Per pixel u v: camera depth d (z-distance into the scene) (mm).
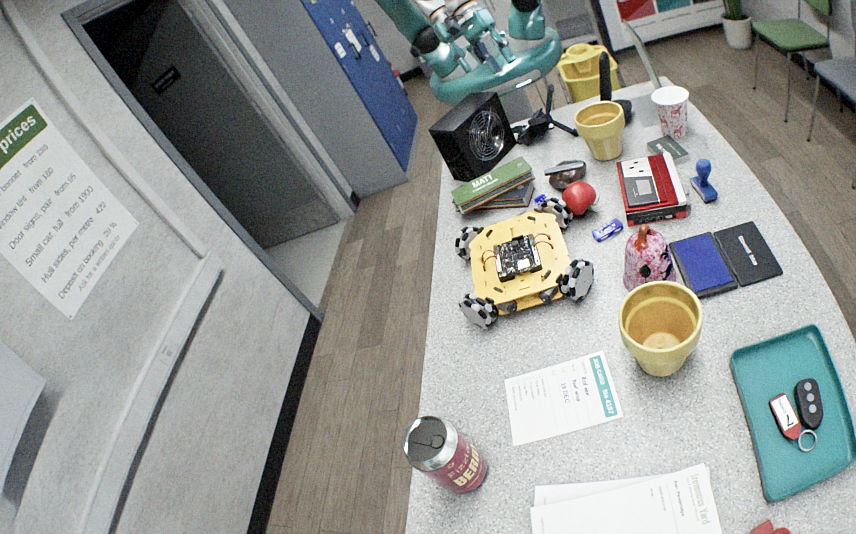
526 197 828
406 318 2135
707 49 2523
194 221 1758
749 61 2195
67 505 903
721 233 559
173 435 1379
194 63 2316
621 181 701
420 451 440
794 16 1678
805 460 303
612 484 418
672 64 2593
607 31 2806
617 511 389
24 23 983
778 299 448
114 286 1324
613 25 2767
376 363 2016
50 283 1085
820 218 1289
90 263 1247
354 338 2212
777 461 326
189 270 1673
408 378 1864
